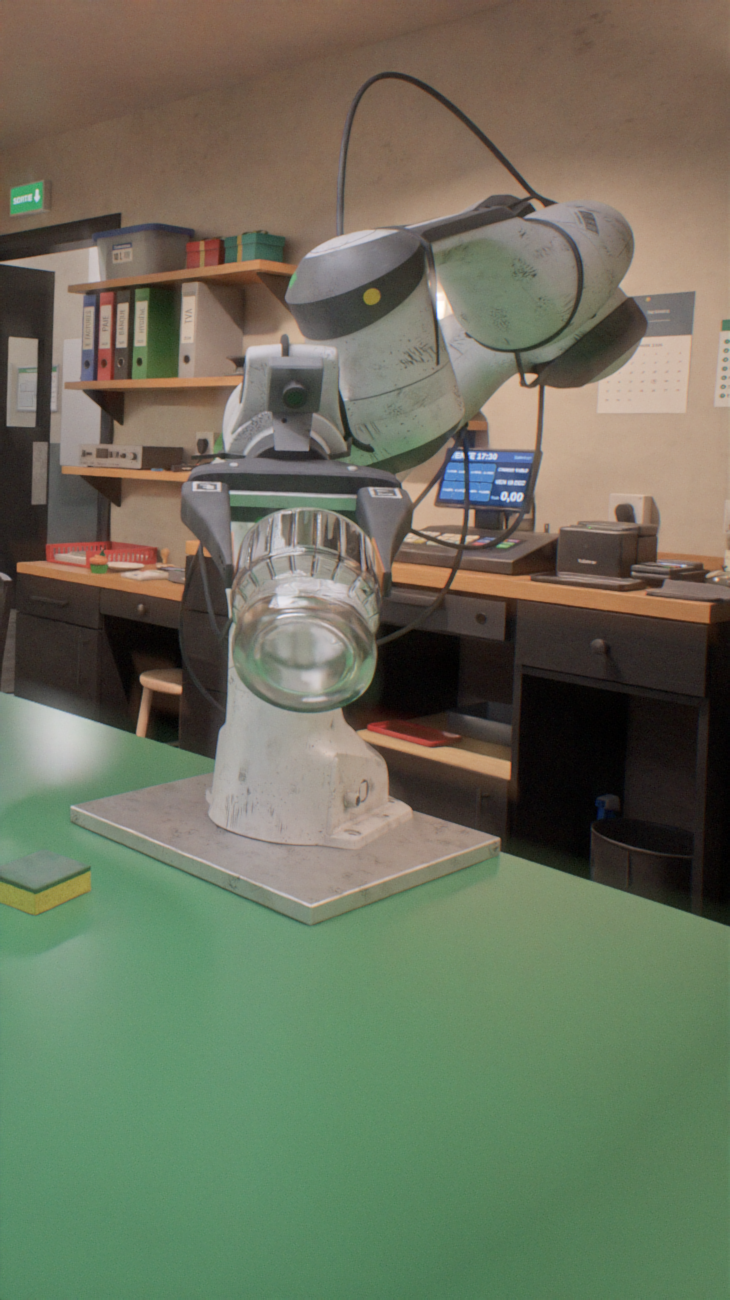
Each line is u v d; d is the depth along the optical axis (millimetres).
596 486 3143
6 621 3312
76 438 7280
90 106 4371
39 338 5501
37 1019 838
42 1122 717
